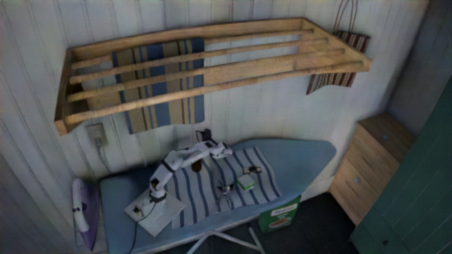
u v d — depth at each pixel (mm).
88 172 1134
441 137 1045
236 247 1833
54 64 795
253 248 1832
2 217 1075
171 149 1250
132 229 966
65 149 1012
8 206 1054
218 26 935
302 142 1359
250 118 1327
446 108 995
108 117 1010
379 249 1543
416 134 1624
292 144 1345
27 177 1010
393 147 1535
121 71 722
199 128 1237
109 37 823
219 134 1312
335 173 2123
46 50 756
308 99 1409
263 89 1240
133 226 975
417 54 1481
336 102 1526
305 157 1283
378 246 1553
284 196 1114
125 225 975
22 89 792
